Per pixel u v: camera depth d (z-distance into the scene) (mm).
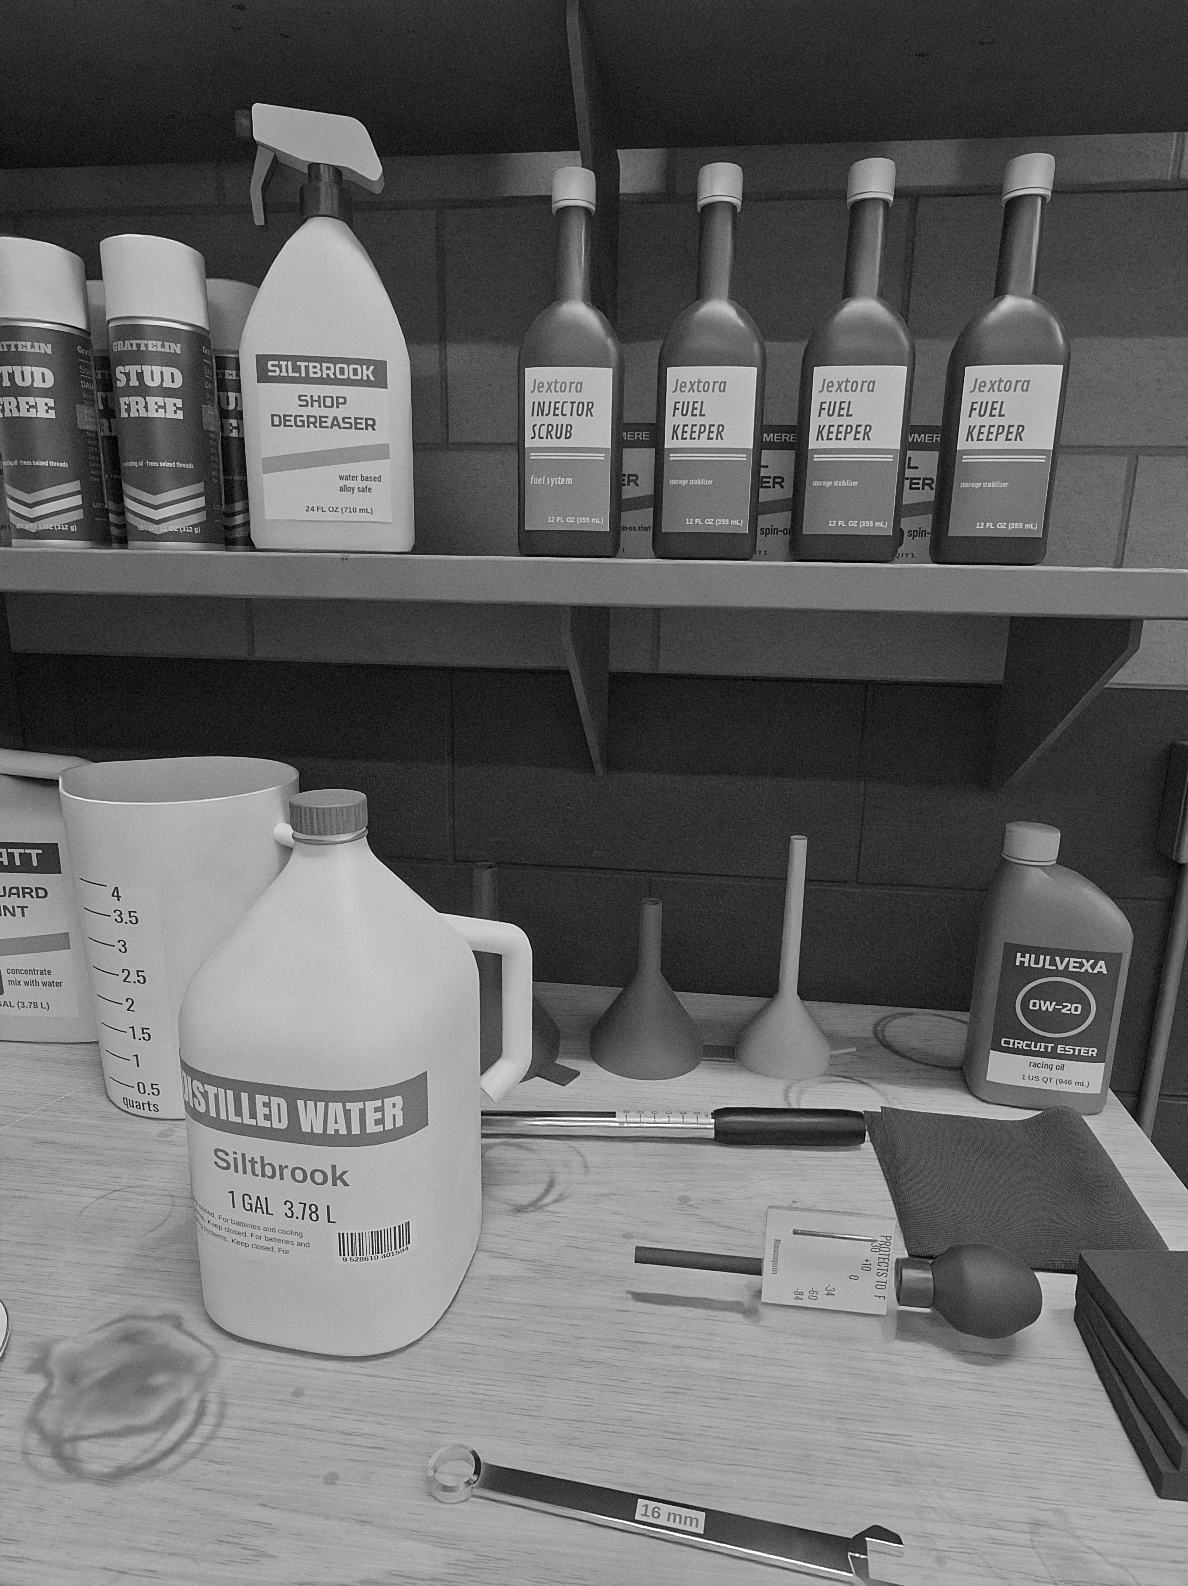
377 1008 470
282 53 647
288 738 973
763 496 704
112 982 697
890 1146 696
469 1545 413
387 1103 473
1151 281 786
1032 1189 651
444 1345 519
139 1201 631
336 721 963
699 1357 514
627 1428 471
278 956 481
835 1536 414
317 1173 478
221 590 636
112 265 624
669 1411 481
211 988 483
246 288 719
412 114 730
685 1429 471
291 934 485
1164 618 569
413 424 885
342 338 621
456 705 943
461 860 981
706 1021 899
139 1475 442
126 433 649
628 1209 632
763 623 888
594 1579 400
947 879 924
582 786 947
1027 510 593
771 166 800
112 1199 632
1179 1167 963
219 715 977
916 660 879
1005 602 577
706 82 674
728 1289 563
